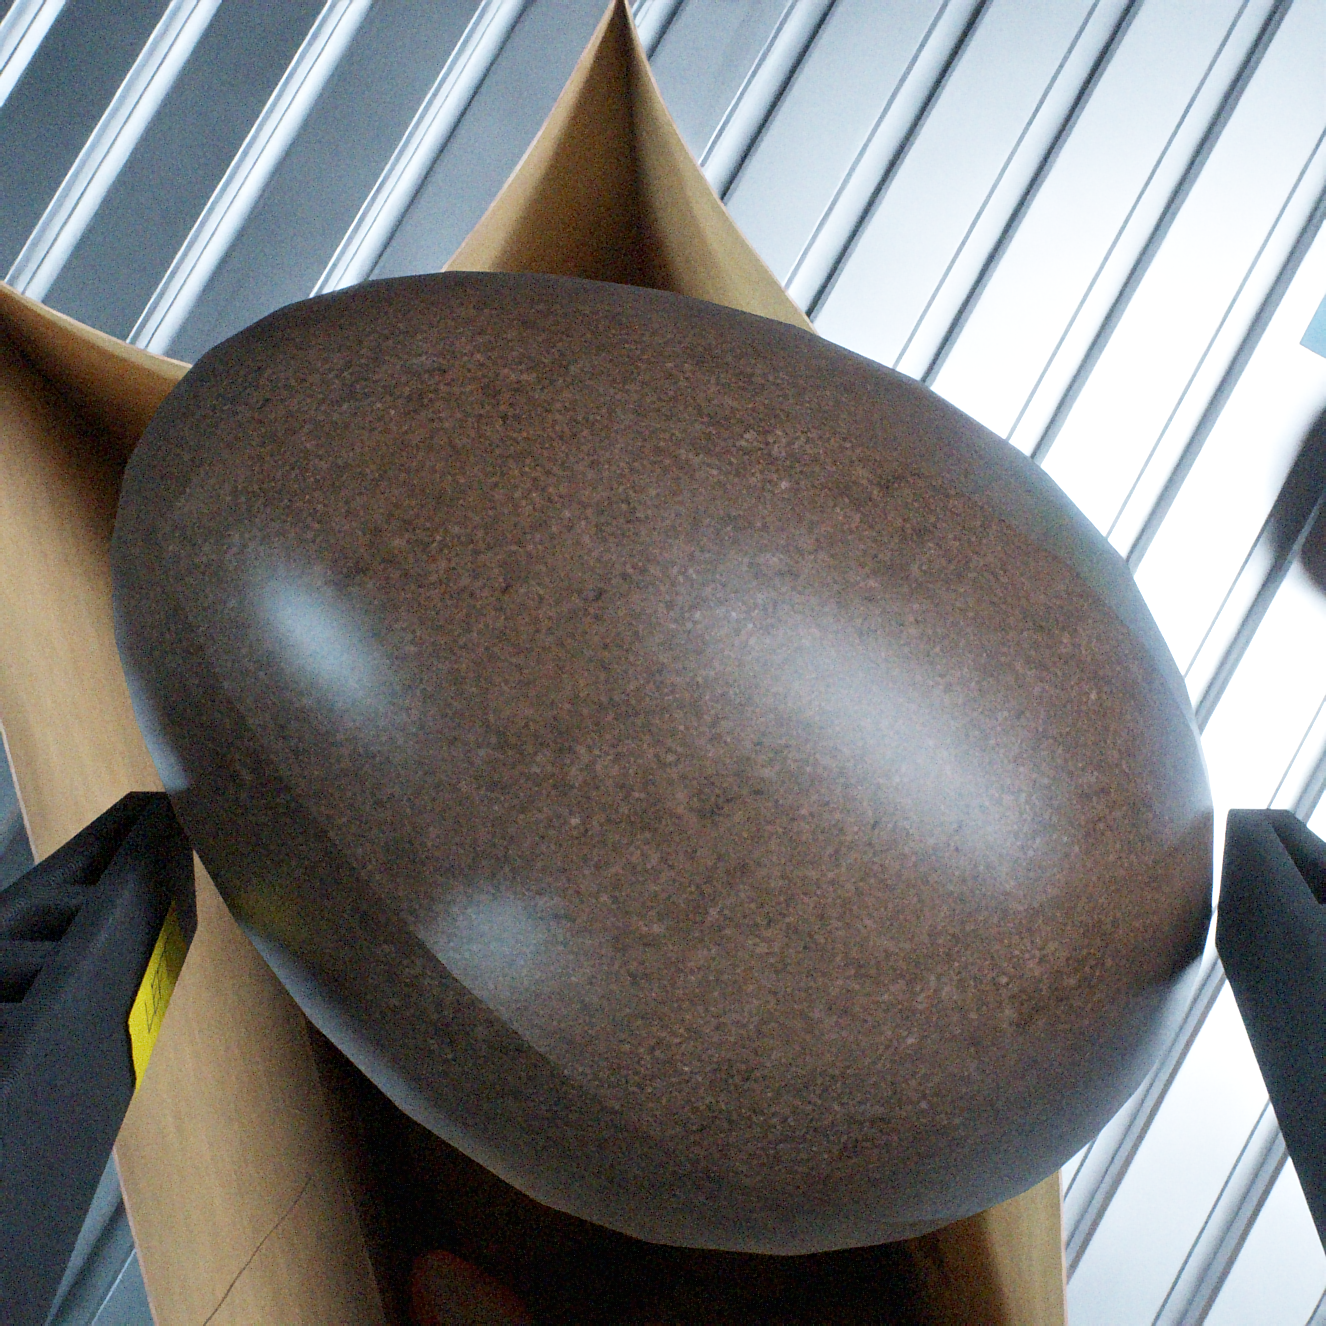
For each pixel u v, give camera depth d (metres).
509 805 0.135
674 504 0.137
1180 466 0.611
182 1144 0.294
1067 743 0.142
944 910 0.138
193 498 0.141
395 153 0.600
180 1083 0.305
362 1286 0.454
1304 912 0.147
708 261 0.297
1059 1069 0.147
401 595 0.135
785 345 0.150
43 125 0.596
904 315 0.602
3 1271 0.123
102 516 0.387
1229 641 0.611
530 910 0.136
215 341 0.593
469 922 0.137
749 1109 0.140
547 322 0.144
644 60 0.267
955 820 0.138
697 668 0.134
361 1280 0.454
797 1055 0.139
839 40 0.608
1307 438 0.605
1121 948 0.147
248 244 0.596
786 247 0.603
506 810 0.135
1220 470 0.603
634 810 0.134
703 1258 0.503
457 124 0.614
